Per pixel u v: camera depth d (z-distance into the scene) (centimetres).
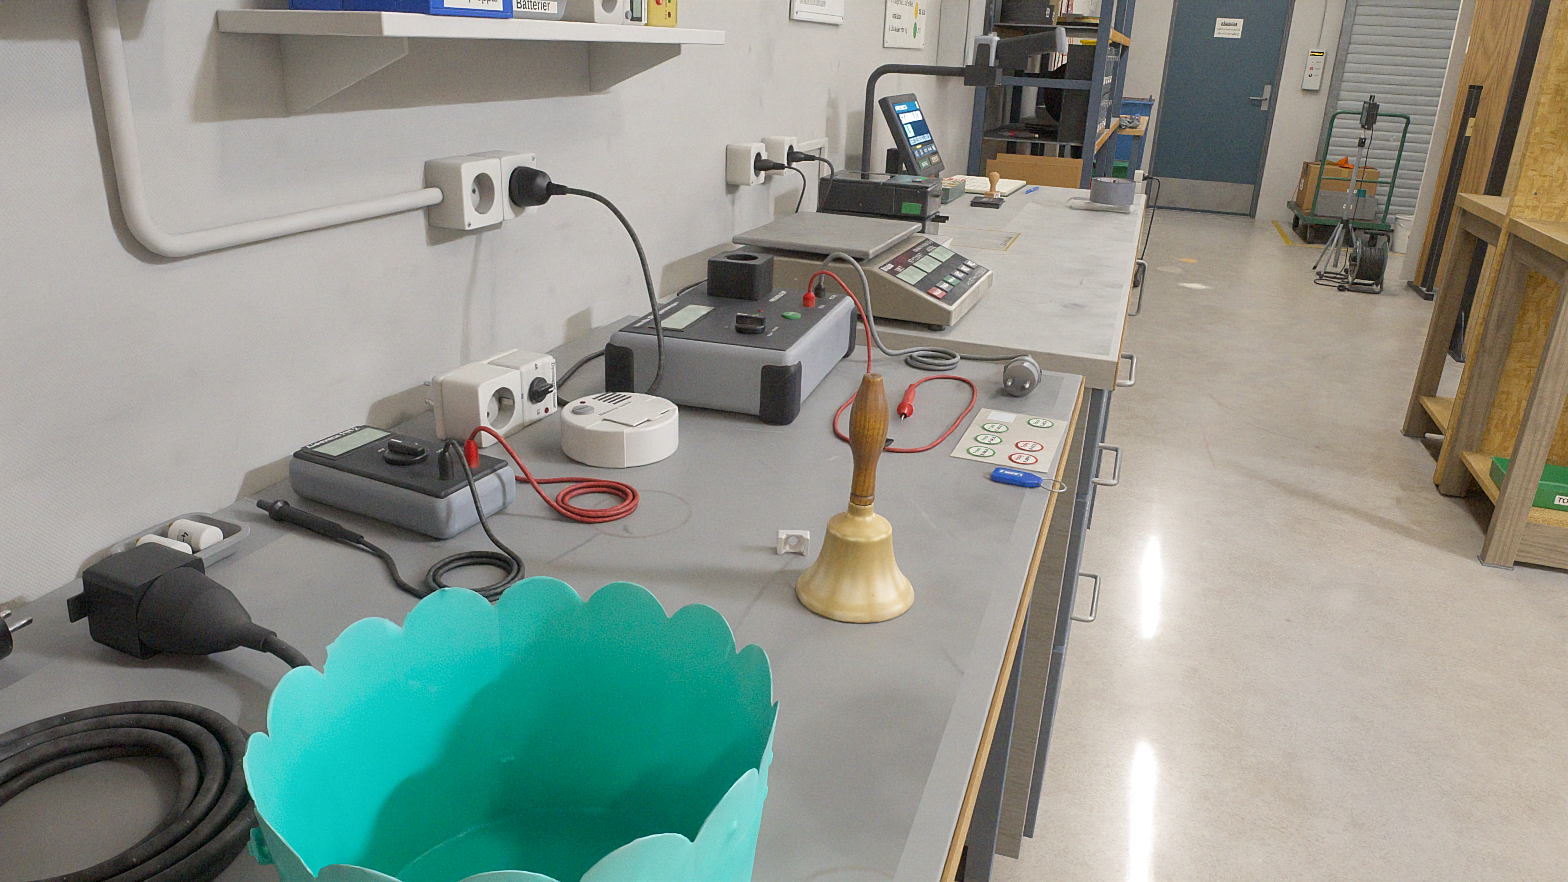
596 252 130.7
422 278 99.4
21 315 63.1
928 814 51.0
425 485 76.0
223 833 45.2
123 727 52.4
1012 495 88.2
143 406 72.4
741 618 67.8
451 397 92.9
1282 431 373.1
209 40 72.8
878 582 68.4
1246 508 307.3
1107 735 201.9
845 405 107.5
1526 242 284.7
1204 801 184.5
